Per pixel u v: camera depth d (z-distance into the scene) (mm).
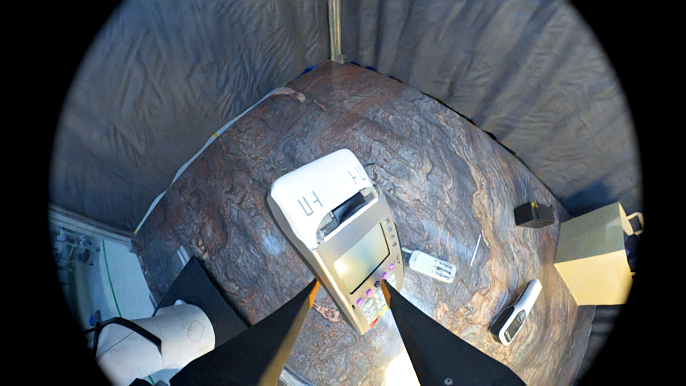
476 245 404
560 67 209
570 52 156
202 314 287
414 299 357
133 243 351
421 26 424
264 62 529
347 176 133
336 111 588
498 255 389
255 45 450
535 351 247
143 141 323
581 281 257
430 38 447
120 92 187
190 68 329
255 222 428
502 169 509
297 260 394
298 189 112
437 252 401
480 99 513
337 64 742
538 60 252
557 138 352
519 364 242
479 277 369
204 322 273
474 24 316
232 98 519
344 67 728
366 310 149
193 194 457
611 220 179
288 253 400
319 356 304
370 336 325
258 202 450
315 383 273
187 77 340
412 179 482
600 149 222
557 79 239
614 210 176
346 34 635
